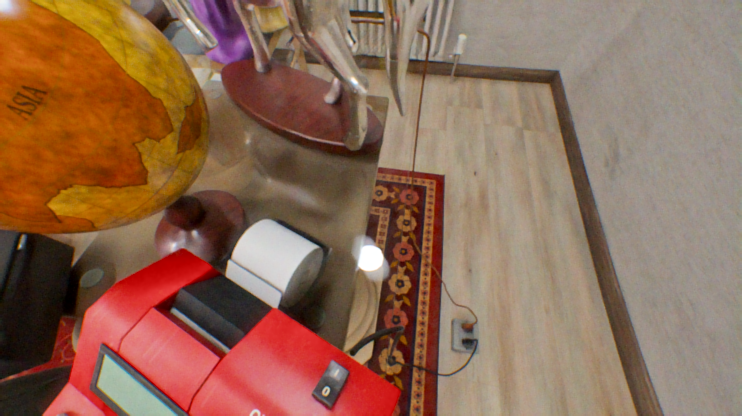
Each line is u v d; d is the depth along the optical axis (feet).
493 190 4.138
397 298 3.379
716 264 2.362
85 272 1.084
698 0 2.880
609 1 4.106
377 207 4.017
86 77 0.452
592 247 3.601
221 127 1.457
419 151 4.544
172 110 0.560
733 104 2.431
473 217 3.923
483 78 5.405
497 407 2.843
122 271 1.081
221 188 1.264
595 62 4.155
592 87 4.125
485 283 3.462
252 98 1.365
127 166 0.518
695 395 2.409
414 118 4.922
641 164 3.131
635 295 2.985
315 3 0.742
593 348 3.090
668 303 2.667
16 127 0.421
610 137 3.627
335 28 0.841
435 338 3.150
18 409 1.042
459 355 3.078
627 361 2.949
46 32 0.430
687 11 2.961
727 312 2.265
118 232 1.165
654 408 2.661
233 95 1.382
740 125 2.361
